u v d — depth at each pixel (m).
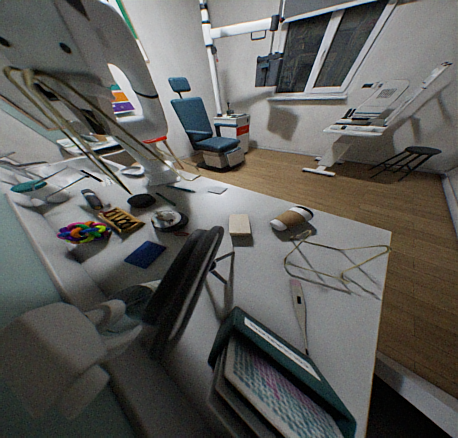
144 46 1.326
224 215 0.392
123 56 0.228
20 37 0.093
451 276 0.869
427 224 1.178
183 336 0.204
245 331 0.156
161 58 1.465
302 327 0.200
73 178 0.880
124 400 0.135
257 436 0.090
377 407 0.422
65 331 0.092
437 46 1.073
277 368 0.145
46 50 0.098
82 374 0.074
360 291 0.236
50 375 0.072
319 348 0.188
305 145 2.275
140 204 0.412
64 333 0.090
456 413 0.192
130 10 1.144
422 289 0.824
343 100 1.591
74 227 0.308
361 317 0.210
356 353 0.183
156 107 0.327
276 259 0.286
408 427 0.405
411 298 0.793
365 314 0.213
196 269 0.084
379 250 0.290
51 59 0.102
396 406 0.507
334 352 0.184
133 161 1.941
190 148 2.509
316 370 0.156
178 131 2.132
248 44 1.567
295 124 2.067
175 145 2.251
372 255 0.282
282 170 2.034
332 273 0.260
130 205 0.448
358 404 0.154
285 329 0.204
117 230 0.368
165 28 1.347
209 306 0.230
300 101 1.794
